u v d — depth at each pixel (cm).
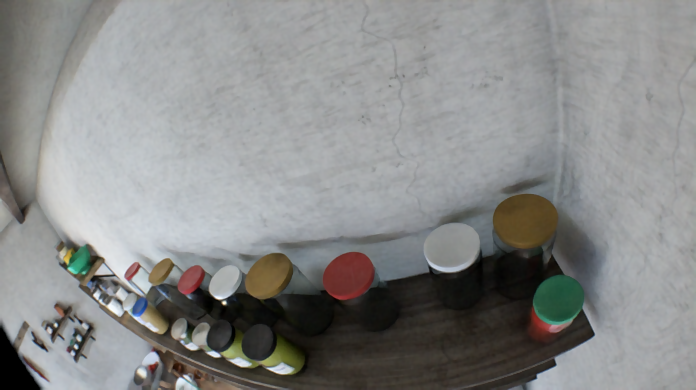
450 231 33.5
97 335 75.5
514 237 25.8
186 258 48.2
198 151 33.4
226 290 34.6
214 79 28.5
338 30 26.0
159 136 32.6
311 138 31.8
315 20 25.5
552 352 19.6
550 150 31.5
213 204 38.1
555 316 18.3
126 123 31.7
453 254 29.7
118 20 23.5
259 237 40.9
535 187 34.5
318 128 31.2
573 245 30.1
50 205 60.3
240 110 30.4
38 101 22.9
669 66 8.8
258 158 33.5
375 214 37.1
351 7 24.8
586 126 23.5
